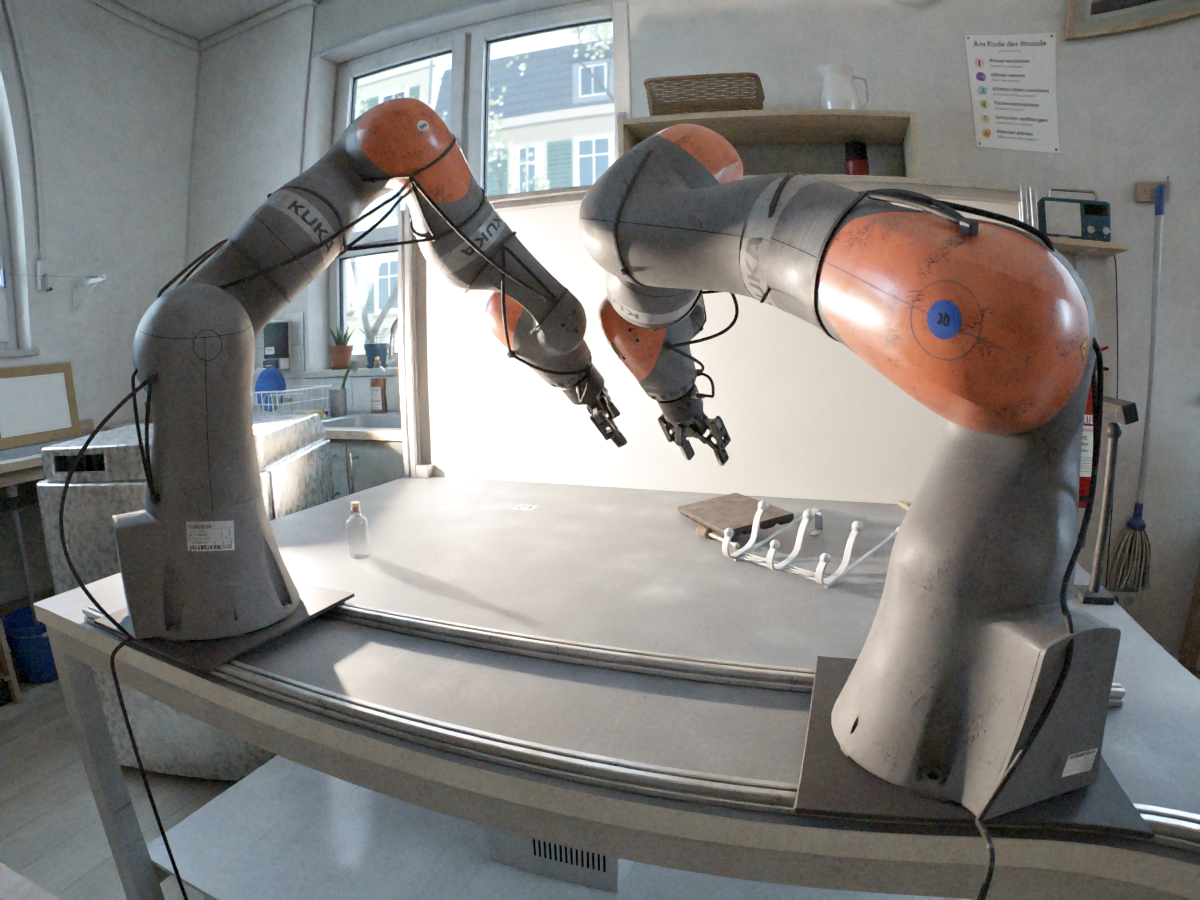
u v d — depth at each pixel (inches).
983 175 73.71
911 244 17.15
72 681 35.42
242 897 38.03
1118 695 22.77
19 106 84.69
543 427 71.86
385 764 24.50
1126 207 67.40
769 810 19.87
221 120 113.95
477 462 75.29
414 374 75.49
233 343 29.39
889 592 21.34
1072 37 65.09
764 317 62.26
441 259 40.17
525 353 45.05
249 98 110.61
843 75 70.18
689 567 44.94
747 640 33.39
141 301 112.96
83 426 101.79
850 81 70.41
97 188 98.53
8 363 87.34
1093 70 65.61
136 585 28.98
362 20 98.62
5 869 17.22
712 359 64.66
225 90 112.57
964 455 20.86
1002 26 68.22
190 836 43.37
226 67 111.70
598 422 49.10
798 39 78.16
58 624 33.64
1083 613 17.00
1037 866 16.55
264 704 26.53
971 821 16.74
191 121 115.98
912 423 59.18
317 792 51.88
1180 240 65.76
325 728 25.33
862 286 18.66
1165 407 69.92
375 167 35.17
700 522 53.48
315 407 114.93
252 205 113.77
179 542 29.78
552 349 43.95
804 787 19.60
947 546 18.96
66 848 50.44
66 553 24.25
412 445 76.01
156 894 40.07
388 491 69.52
